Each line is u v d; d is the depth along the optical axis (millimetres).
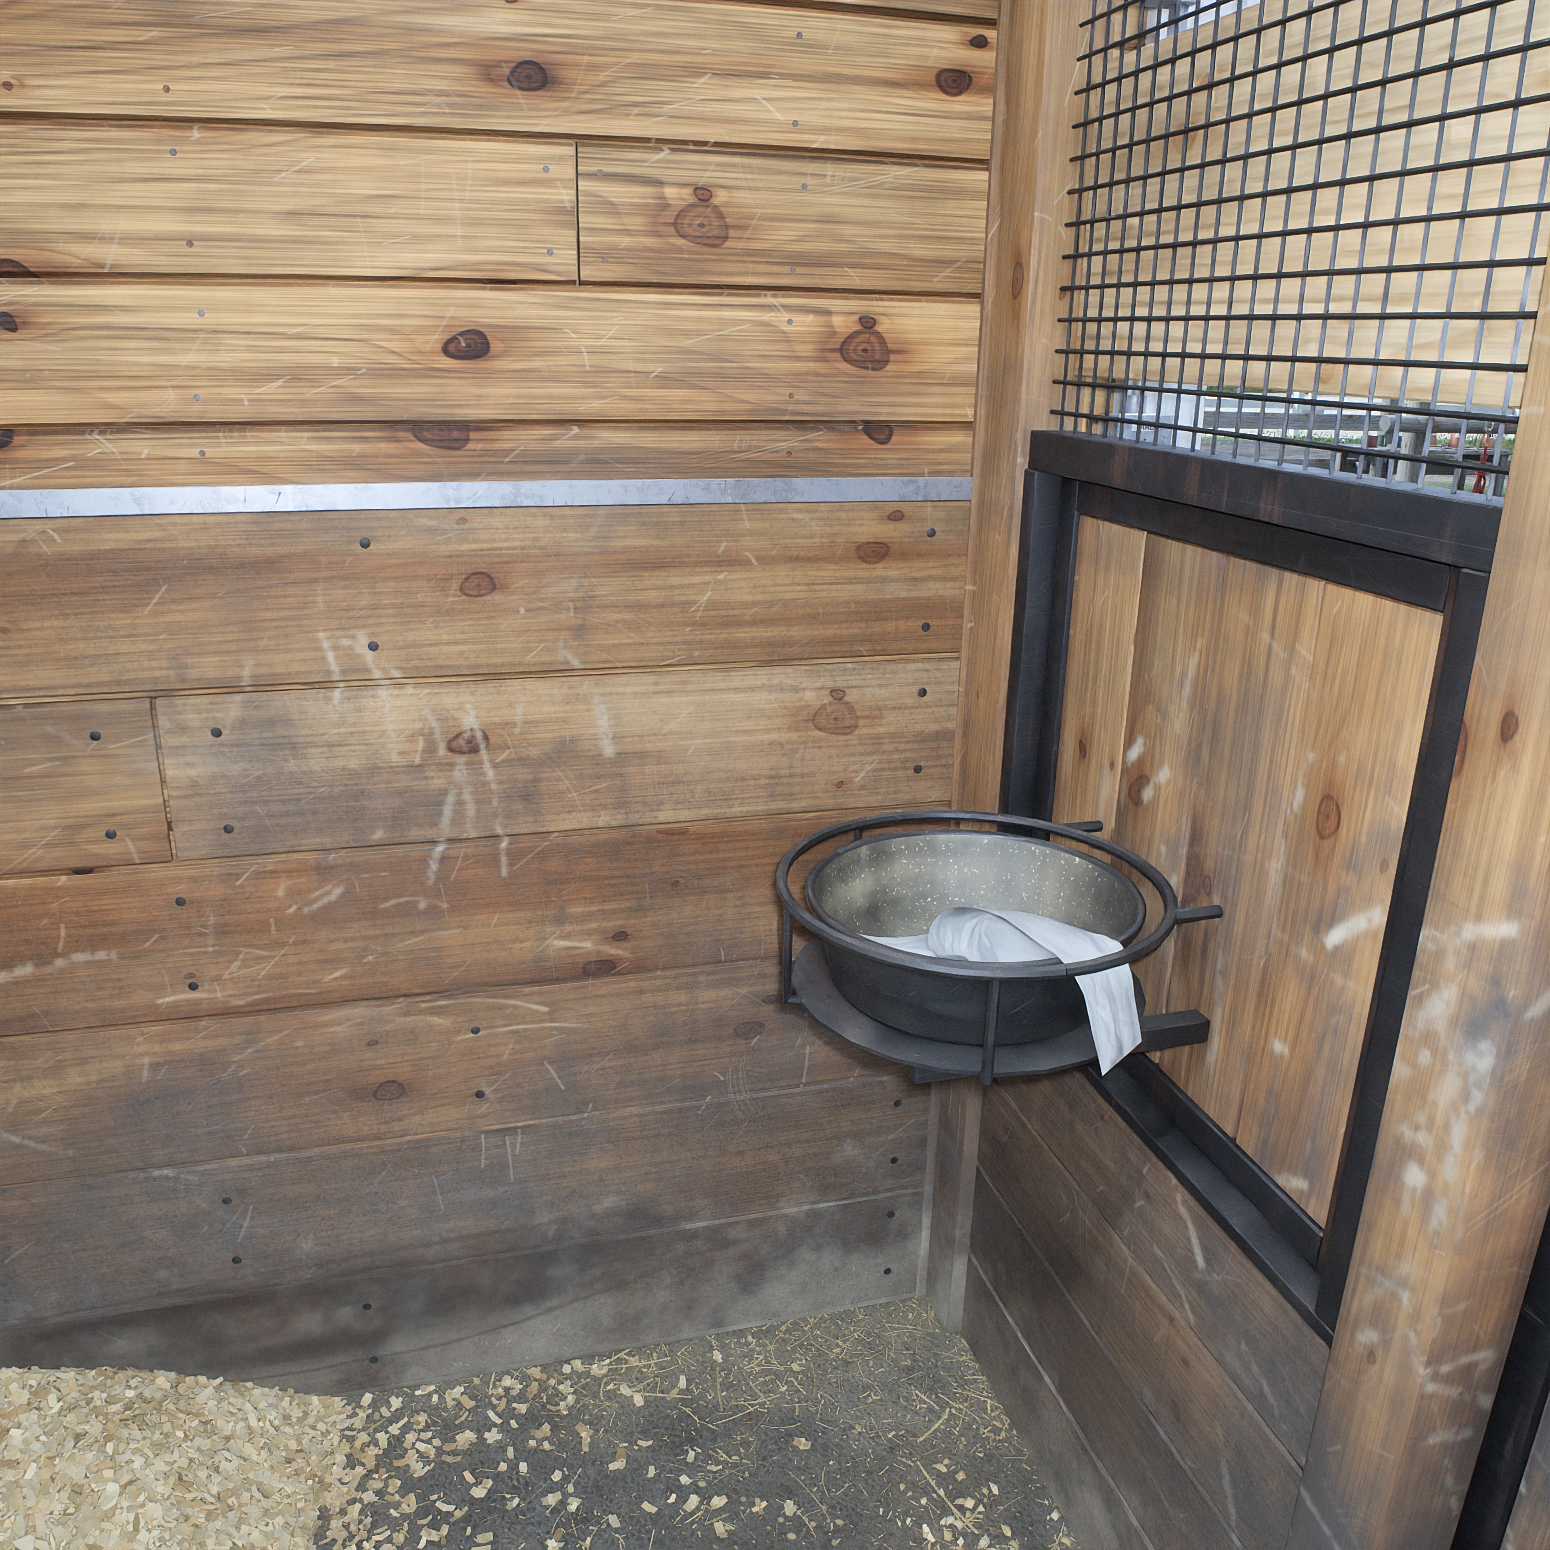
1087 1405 1419
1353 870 978
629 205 1289
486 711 1411
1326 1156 1029
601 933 1534
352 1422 1607
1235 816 1123
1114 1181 1328
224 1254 1536
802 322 1374
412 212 1238
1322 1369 1011
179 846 1367
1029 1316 1556
